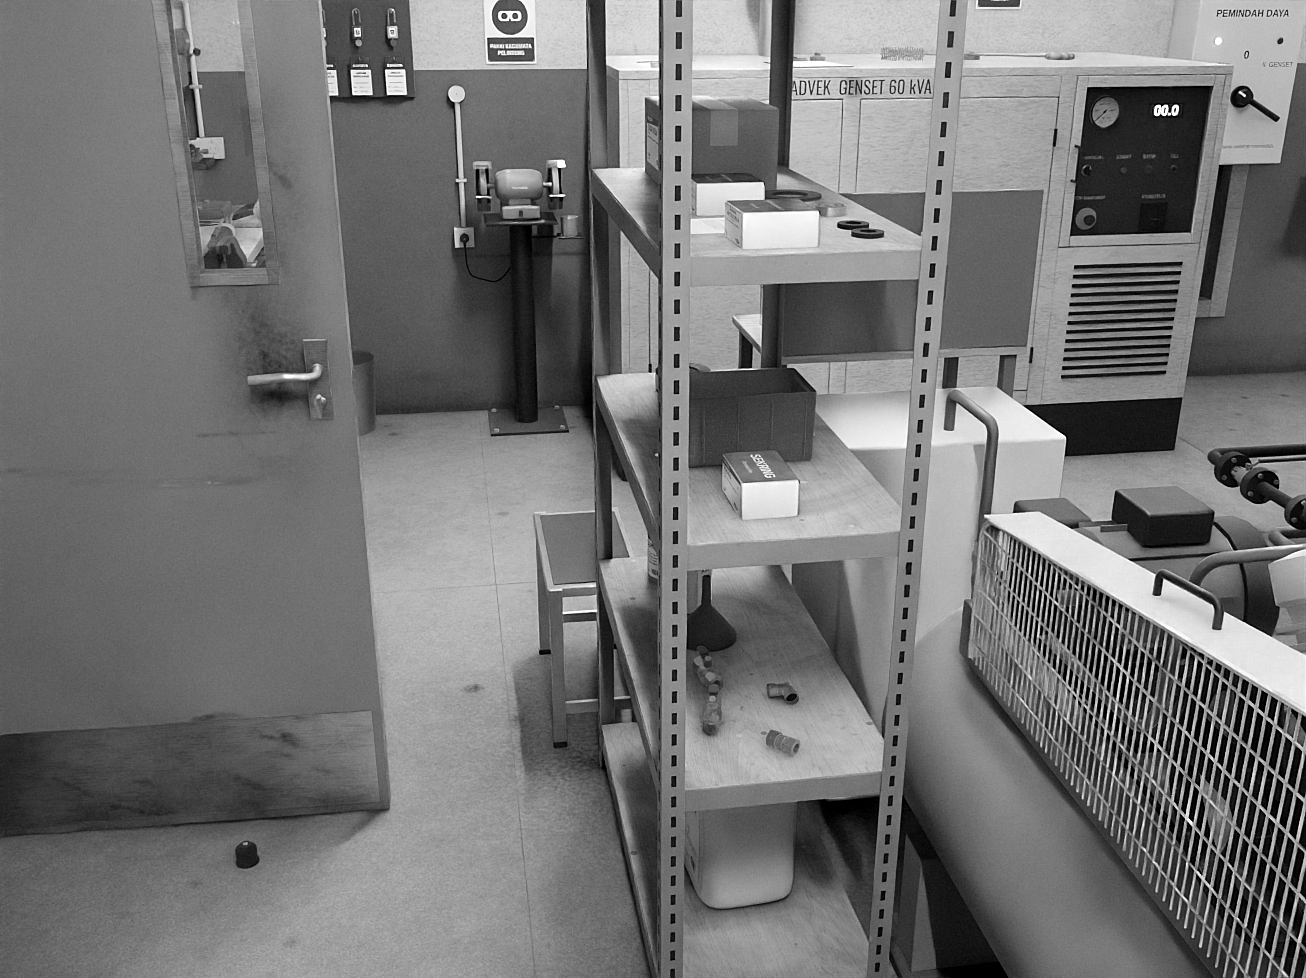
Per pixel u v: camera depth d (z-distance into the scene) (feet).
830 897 7.993
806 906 7.914
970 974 7.750
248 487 8.342
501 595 12.672
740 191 6.634
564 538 10.549
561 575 9.889
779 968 7.415
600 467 9.106
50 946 8.042
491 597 12.631
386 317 17.506
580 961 7.928
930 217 5.773
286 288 7.917
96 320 7.841
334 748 9.106
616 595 8.797
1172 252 15.656
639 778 9.186
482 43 16.455
